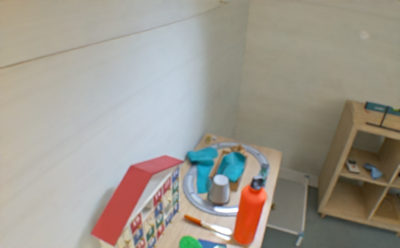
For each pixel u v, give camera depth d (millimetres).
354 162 1620
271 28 1714
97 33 488
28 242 420
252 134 2157
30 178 407
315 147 1997
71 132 485
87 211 580
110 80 564
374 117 1393
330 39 1601
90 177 569
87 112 517
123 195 593
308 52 1695
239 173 983
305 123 1939
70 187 511
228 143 1257
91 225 605
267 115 2028
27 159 395
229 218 870
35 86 383
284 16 1645
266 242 1642
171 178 760
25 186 399
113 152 638
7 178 362
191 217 843
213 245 770
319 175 2097
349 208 1744
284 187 2119
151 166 671
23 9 326
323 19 1561
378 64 1549
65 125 466
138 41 628
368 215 1641
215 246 768
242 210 716
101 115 563
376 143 1789
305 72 1765
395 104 1614
